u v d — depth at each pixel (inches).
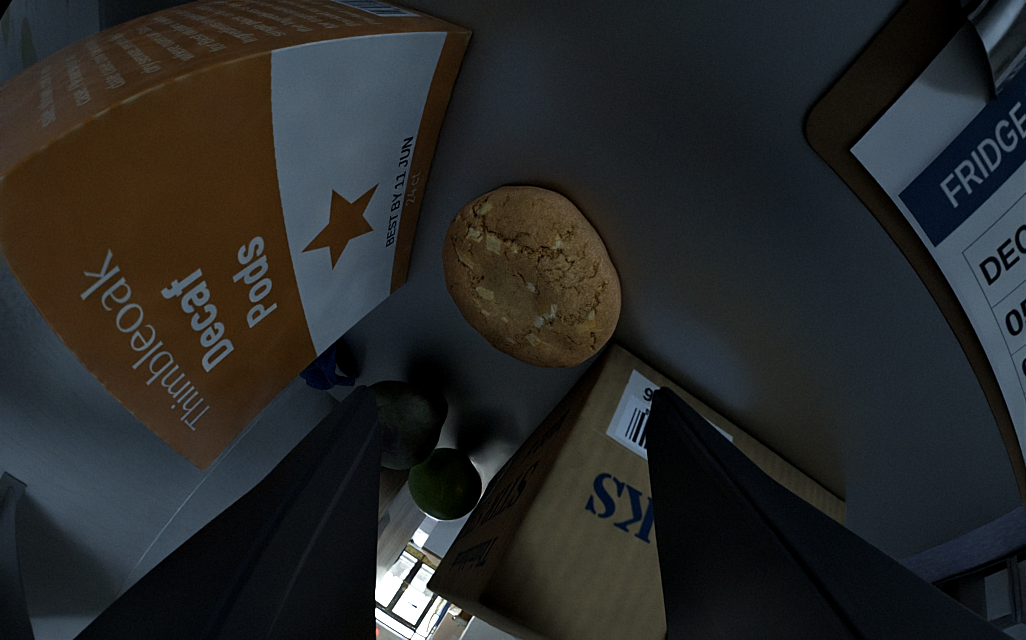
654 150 4.74
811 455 6.88
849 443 6.24
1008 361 3.42
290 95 2.71
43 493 3.94
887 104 2.87
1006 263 2.84
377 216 5.87
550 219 5.38
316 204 4.25
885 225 3.75
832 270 4.61
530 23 4.11
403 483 22.49
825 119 3.39
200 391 3.74
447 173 6.31
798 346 5.59
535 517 4.60
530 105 4.97
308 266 4.89
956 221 3.06
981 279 3.20
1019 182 2.20
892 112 2.86
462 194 6.49
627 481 5.49
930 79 2.34
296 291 4.94
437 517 11.98
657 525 2.47
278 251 4.07
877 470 6.29
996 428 4.25
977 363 3.89
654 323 6.58
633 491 5.42
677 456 2.25
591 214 5.77
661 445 2.51
